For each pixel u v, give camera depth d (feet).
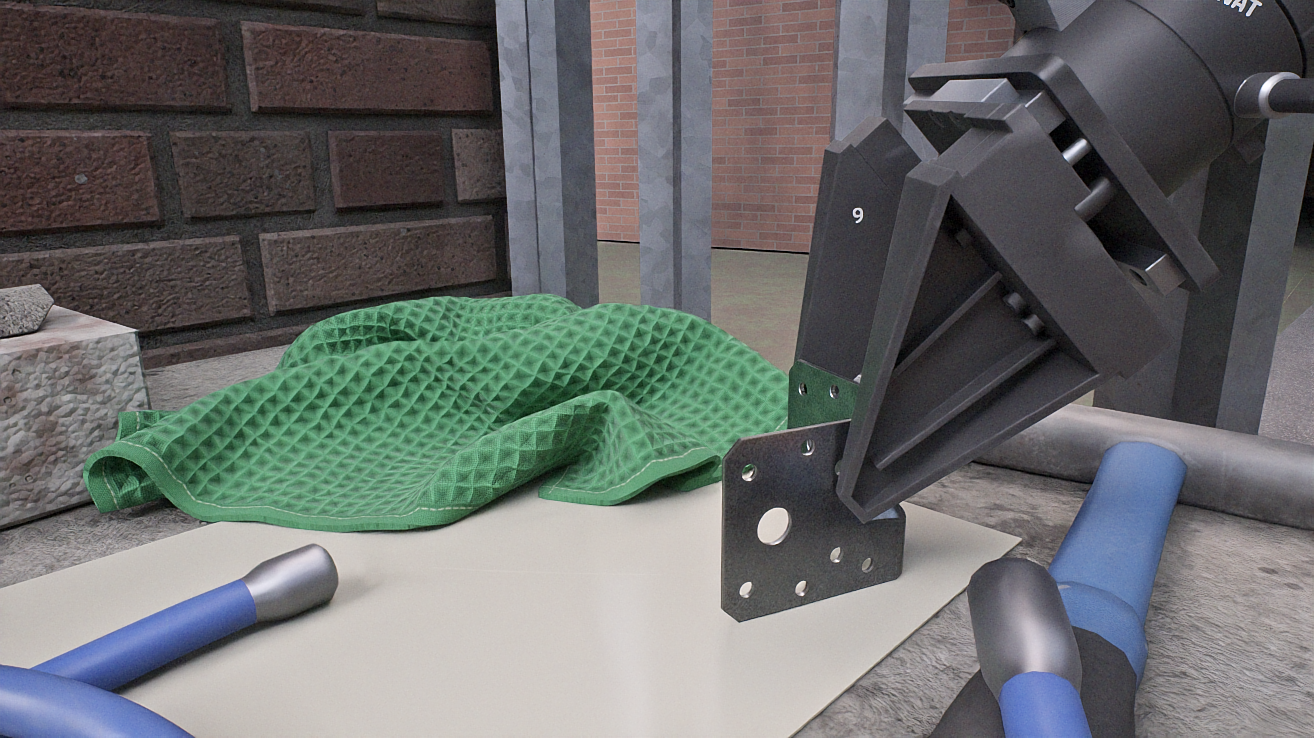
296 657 0.726
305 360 1.316
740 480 0.730
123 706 0.561
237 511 0.988
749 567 0.757
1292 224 1.086
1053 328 0.667
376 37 2.157
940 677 0.695
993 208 0.611
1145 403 1.234
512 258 2.259
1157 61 0.684
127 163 1.816
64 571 0.878
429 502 0.955
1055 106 0.636
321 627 0.770
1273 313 1.117
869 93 1.456
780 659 0.714
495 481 0.990
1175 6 0.681
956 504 1.020
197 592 0.833
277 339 2.118
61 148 1.728
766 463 0.737
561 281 2.188
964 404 0.716
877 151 0.919
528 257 2.249
